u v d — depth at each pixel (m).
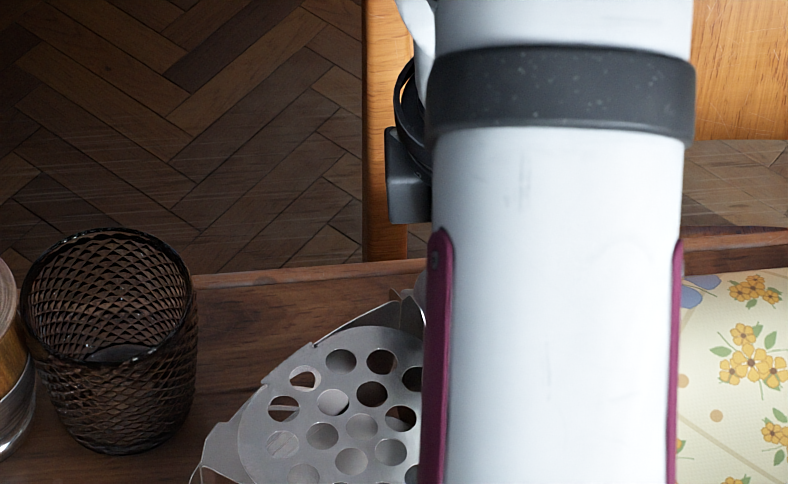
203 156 1.889
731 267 0.877
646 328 0.296
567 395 0.292
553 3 0.292
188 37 2.002
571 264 0.292
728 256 0.881
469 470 0.296
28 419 0.785
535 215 0.292
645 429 0.296
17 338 0.740
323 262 1.806
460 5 0.300
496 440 0.293
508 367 0.293
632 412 0.295
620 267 0.293
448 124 0.300
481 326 0.295
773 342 0.820
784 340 0.821
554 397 0.292
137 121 1.916
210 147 1.898
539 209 0.292
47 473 0.781
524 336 0.292
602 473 0.292
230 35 2.007
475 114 0.295
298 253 1.812
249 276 0.857
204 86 1.955
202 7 2.034
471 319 0.297
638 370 0.295
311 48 2.001
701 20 0.937
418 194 0.699
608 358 0.293
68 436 0.794
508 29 0.293
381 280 0.860
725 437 0.805
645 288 0.296
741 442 0.805
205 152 1.893
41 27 1.999
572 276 0.292
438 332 0.303
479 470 0.294
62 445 0.791
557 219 0.292
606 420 0.293
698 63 0.957
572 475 0.292
